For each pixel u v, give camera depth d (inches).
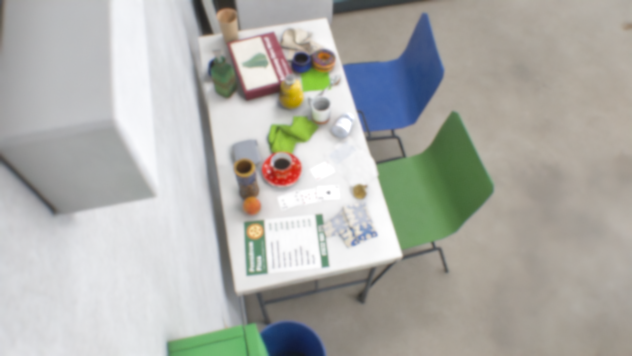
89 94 15.43
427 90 91.76
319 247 73.37
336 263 72.30
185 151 58.44
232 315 76.41
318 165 80.00
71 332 18.02
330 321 97.03
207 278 56.52
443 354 94.59
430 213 88.89
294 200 76.90
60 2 17.28
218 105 85.19
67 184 17.01
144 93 19.92
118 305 23.82
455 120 82.23
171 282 36.82
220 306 63.57
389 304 98.89
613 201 111.08
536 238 106.39
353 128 83.61
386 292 100.03
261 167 79.61
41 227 17.23
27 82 15.59
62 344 17.12
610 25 137.15
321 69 88.26
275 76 85.74
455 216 85.87
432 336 96.13
